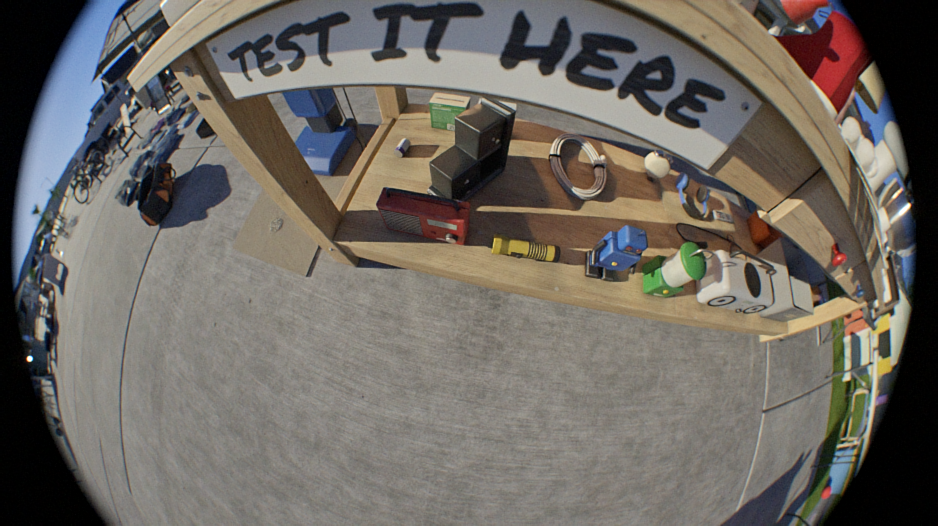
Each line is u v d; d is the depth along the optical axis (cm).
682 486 49.4
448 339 78.7
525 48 15.2
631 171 82.2
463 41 15.7
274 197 48.6
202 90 19.5
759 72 5.2
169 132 135.2
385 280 86.0
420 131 85.6
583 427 66.4
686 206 74.2
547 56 15.3
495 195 74.7
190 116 142.6
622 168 82.4
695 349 75.1
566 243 69.0
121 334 58.7
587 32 12.4
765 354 69.1
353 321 79.8
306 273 85.2
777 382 60.0
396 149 77.3
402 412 68.6
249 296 80.7
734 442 52.6
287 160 42.5
